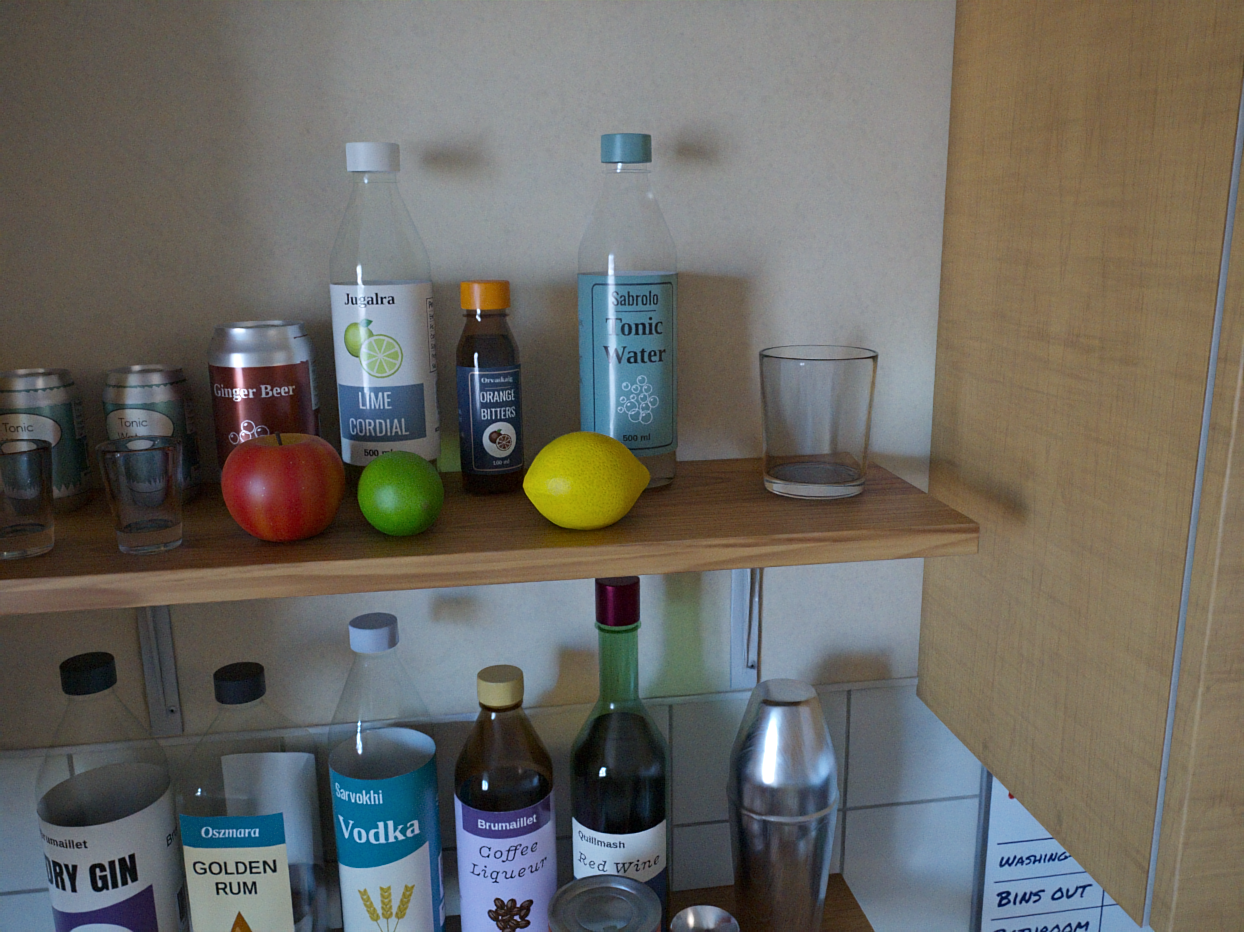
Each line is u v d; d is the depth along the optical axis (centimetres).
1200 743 53.7
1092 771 62.3
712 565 60.1
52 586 54.5
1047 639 66.5
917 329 79.9
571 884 70.7
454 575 57.8
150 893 70.8
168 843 72.0
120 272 70.0
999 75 69.1
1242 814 55.2
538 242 73.9
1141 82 54.9
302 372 66.4
